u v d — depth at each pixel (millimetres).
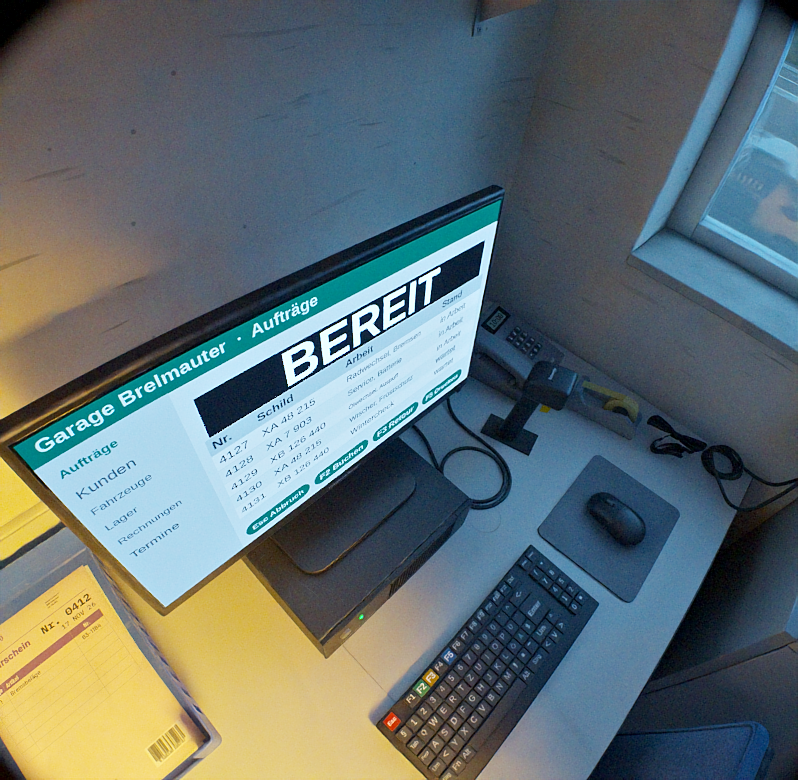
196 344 342
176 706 527
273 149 547
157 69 399
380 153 677
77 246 446
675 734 621
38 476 299
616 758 693
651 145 766
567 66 787
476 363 981
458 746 574
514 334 1040
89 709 508
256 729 578
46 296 450
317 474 575
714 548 810
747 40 665
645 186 812
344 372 499
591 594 740
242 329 366
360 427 590
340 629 587
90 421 308
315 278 396
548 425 955
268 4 431
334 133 596
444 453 886
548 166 922
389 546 664
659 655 684
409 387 627
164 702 528
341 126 597
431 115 702
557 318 1107
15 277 415
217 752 554
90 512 348
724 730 536
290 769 553
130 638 568
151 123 427
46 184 389
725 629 780
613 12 684
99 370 307
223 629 654
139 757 485
